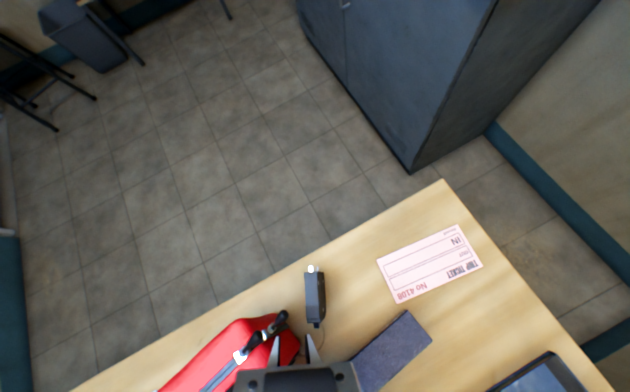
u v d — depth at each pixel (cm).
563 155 95.6
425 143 95.4
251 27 171.4
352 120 139.0
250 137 144.7
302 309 42.8
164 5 183.5
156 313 121.7
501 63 68.9
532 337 37.4
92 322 124.7
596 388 34.8
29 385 118.4
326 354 40.3
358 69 110.7
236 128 148.0
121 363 44.2
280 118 145.8
